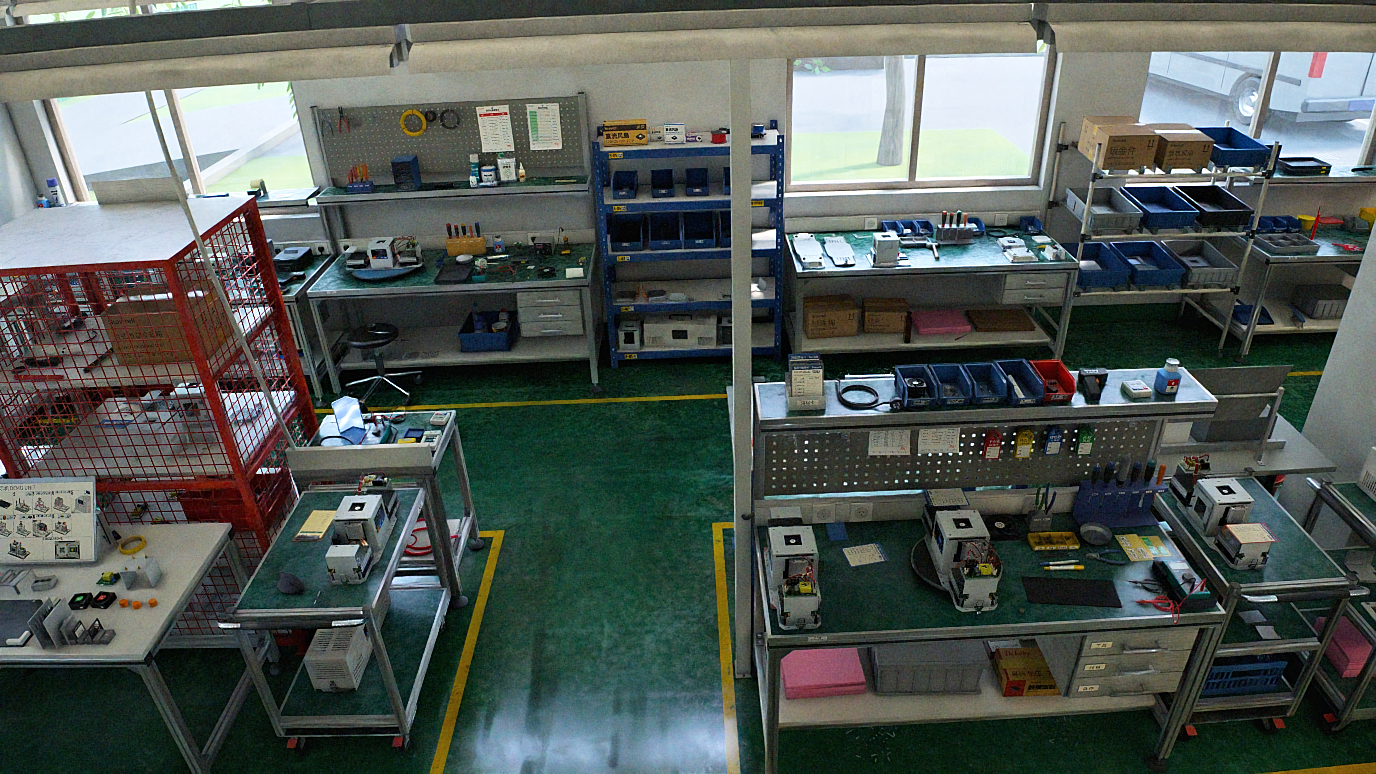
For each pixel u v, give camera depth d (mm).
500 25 1676
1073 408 2790
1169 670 2917
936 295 6338
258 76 1654
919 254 5619
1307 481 3211
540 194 5619
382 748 3374
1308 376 5678
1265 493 3315
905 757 3272
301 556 3242
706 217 5924
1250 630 3080
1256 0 1686
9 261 2950
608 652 3792
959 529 2877
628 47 1656
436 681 3670
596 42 1662
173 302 3232
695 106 5636
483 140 5655
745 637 3550
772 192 5609
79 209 3468
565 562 4320
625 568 4268
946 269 5435
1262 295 5638
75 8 3734
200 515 3765
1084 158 5851
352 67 1654
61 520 3158
